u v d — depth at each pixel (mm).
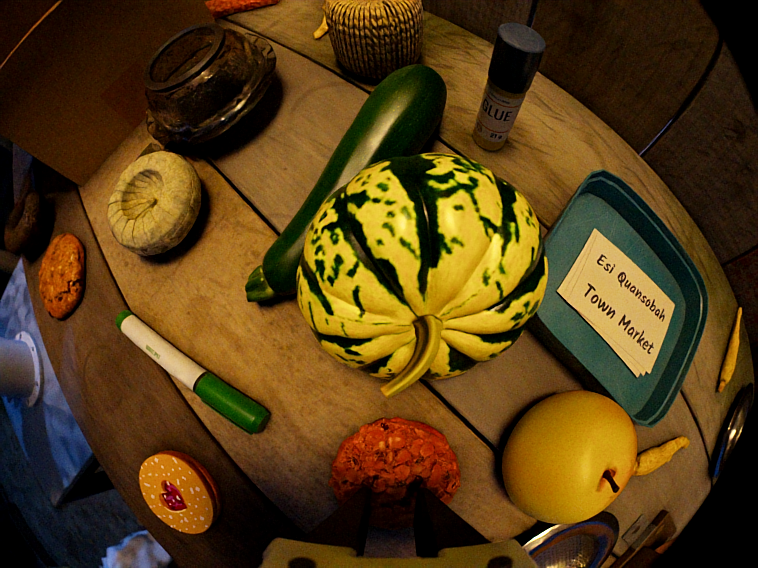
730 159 99
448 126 236
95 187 290
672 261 160
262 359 211
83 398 226
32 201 256
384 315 124
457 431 177
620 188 174
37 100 188
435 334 116
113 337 236
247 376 209
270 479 186
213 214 249
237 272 232
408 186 114
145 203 232
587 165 207
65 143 244
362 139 191
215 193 254
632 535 103
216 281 233
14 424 328
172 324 229
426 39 267
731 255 135
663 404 126
